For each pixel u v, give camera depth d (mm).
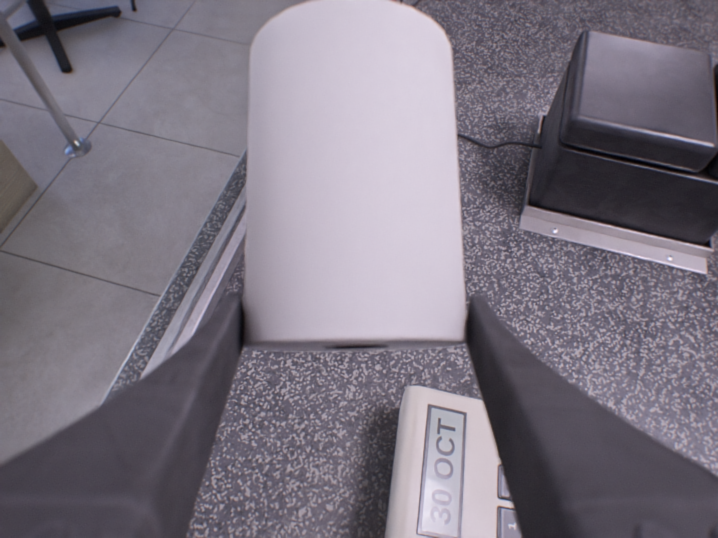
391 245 111
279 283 113
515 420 92
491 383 108
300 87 119
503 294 526
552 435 84
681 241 547
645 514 70
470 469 384
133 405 89
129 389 93
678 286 534
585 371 485
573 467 78
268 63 126
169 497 79
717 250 558
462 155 623
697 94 481
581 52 513
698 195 492
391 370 483
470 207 583
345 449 446
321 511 421
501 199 589
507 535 365
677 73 496
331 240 110
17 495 72
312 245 111
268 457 441
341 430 454
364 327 106
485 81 692
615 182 507
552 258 550
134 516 70
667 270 544
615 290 531
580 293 528
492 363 108
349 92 116
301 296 110
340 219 110
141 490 74
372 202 111
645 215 531
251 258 123
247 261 126
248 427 454
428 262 114
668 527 69
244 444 447
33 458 78
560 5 782
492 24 755
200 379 97
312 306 108
